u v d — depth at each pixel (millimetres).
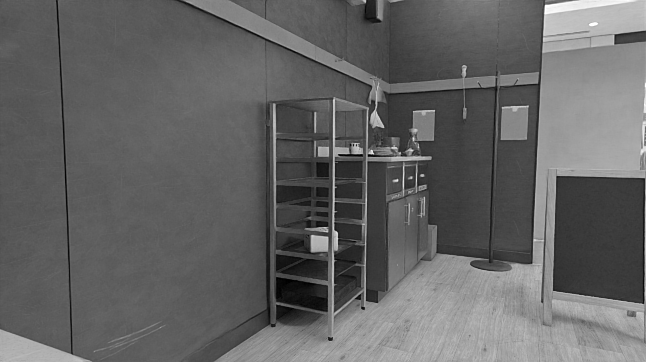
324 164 2863
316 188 2901
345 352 2075
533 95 3693
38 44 1239
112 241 1480
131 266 1556
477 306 2718
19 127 1201
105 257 1459
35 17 1230
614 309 2699
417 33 4123
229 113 2026
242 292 2178
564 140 4637
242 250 2163
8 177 1181
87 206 1392
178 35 1718
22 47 1202
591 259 2377
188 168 1795
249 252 2219
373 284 2753
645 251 2270
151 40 1598
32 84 1228
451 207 4080
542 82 4699
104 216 1449
